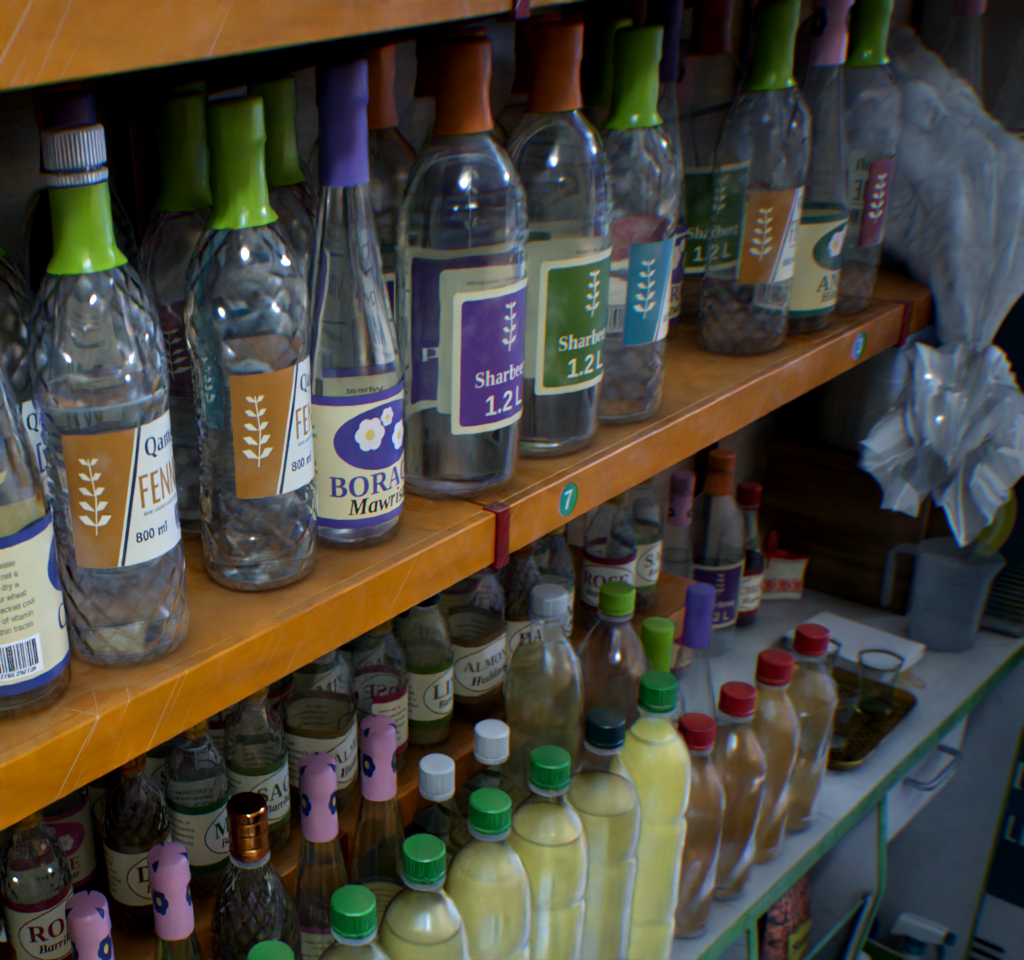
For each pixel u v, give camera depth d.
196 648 0.697
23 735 0.633
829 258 1.075
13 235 0.969
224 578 0.777
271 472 0.717
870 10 1.052
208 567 0.795
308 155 1.144
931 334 1.663
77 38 0.522
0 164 0.944
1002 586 1.780
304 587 0.753
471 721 1.249
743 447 1.886
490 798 0.972
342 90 0.689
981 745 1.991
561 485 0.866
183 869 0.875
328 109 0.698
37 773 0.627
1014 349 1.870
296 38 0.598
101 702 0.655
